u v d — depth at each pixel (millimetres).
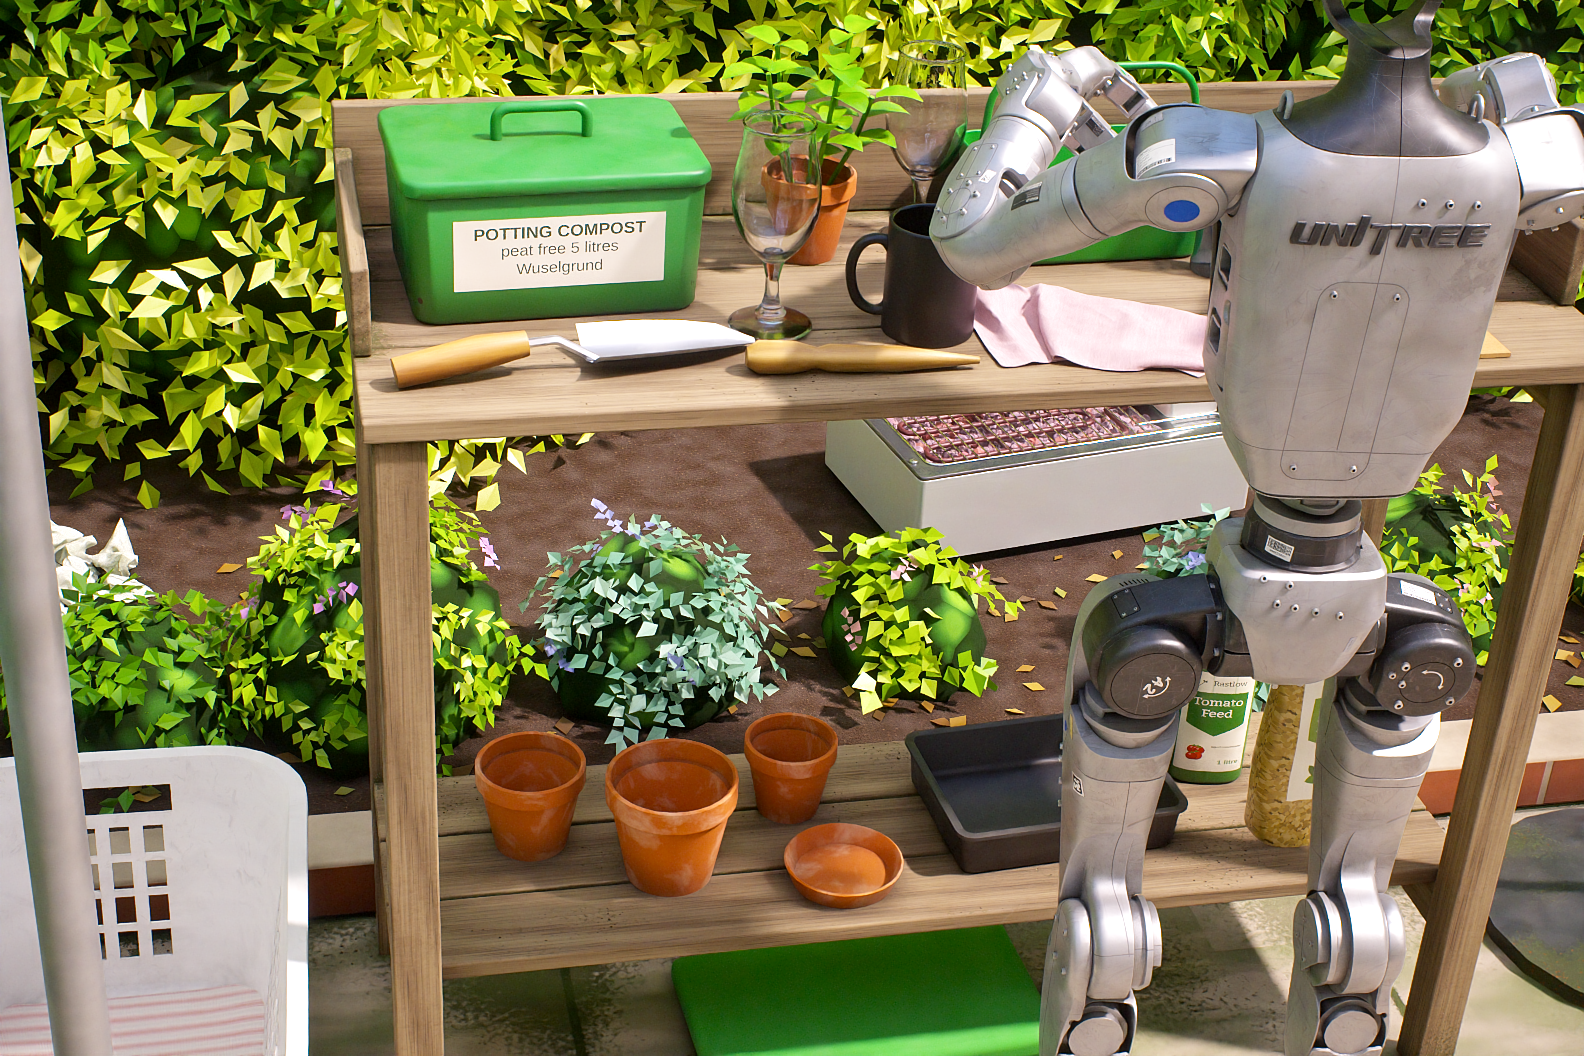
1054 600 3233
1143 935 2082
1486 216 1723
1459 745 2931
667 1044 2491
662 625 2882
